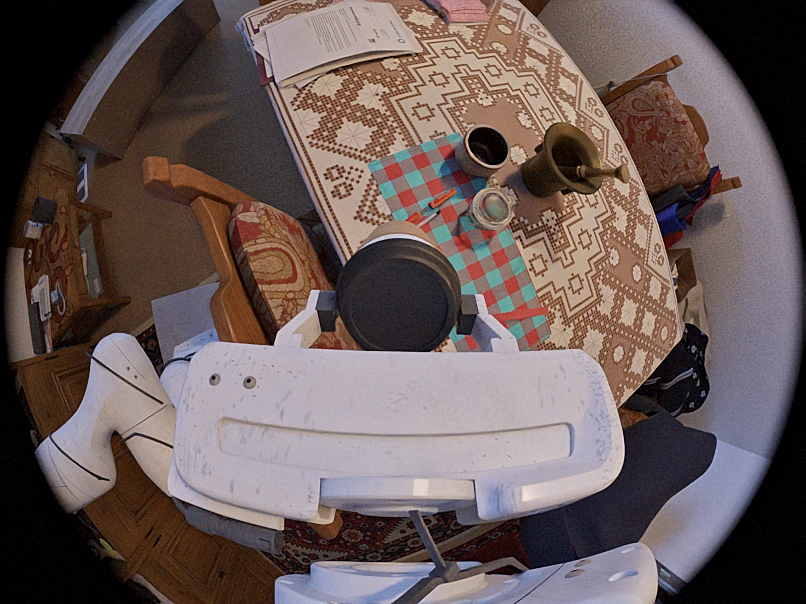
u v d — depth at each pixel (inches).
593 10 23.20
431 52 20.02
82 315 35.15
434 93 20.20
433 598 2.10
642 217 23.87
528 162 20.28
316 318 6.27
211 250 13.70
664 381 31.44
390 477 3.20
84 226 34.40
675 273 30.49
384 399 4.50
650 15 14.71
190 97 42.08
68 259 24.13
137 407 9.99
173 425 11.56
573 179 18.80
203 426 3.80
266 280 13.68
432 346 6.28
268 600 35.74
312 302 6.33
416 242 5.83
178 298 23.41
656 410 27.92
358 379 4.72
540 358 5.13
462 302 6.55
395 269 5.69
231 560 37.62
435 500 3.22
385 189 19.91
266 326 14.12
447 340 20.93
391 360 5.01
